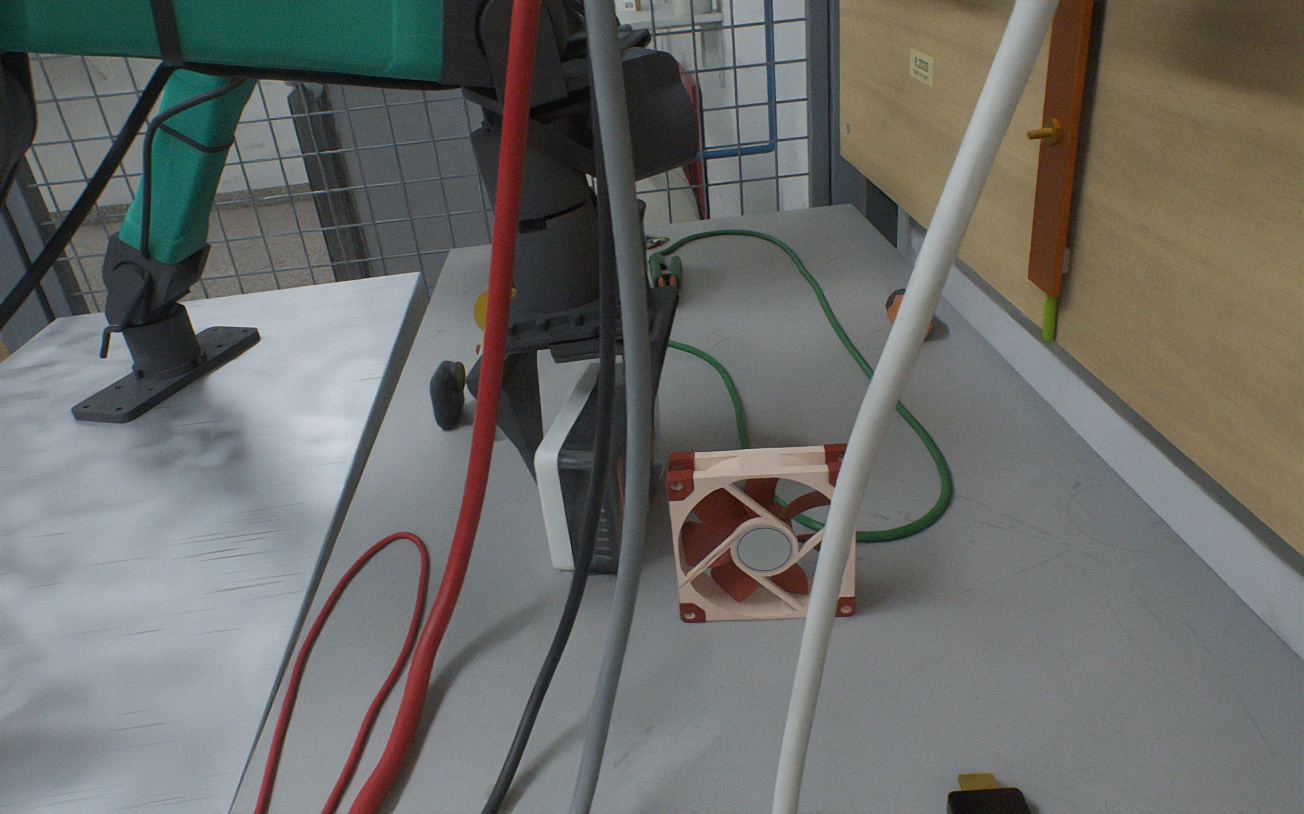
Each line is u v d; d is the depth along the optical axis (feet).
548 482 1.643
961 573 1.641
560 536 1.697
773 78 3.880
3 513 2.372
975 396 2.207
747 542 1.508
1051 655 1.446
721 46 8.185
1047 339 1.977
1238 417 1.406
